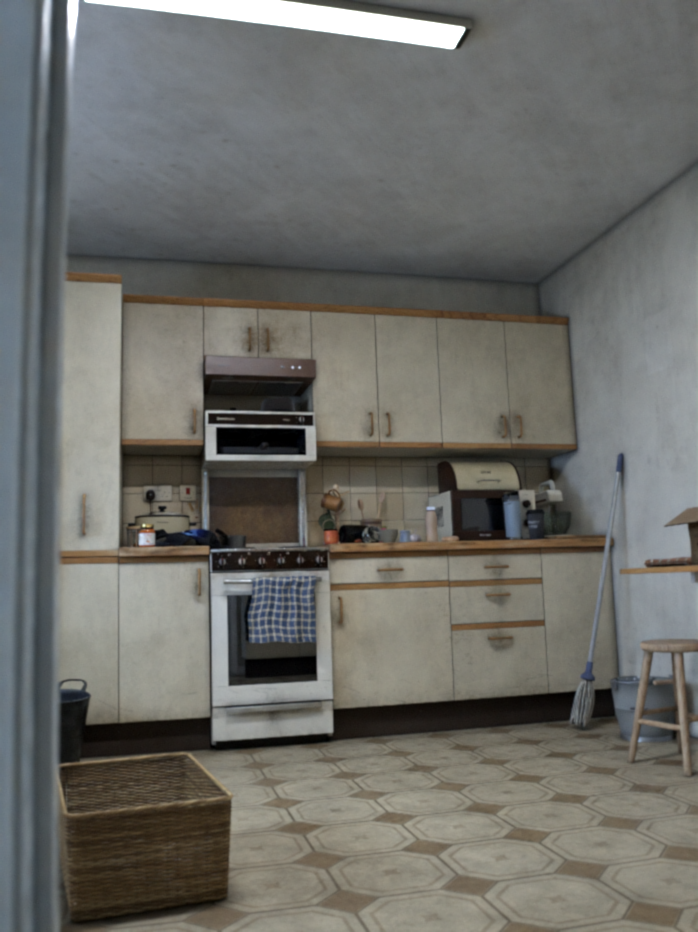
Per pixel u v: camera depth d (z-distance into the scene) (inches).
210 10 96.13
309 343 166.63
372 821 97.05
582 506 176.07
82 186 140.75
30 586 19.75
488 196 149.71
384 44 105.62
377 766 126.20
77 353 145.03
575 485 178.98
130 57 106.36
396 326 171.83
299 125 124.29
